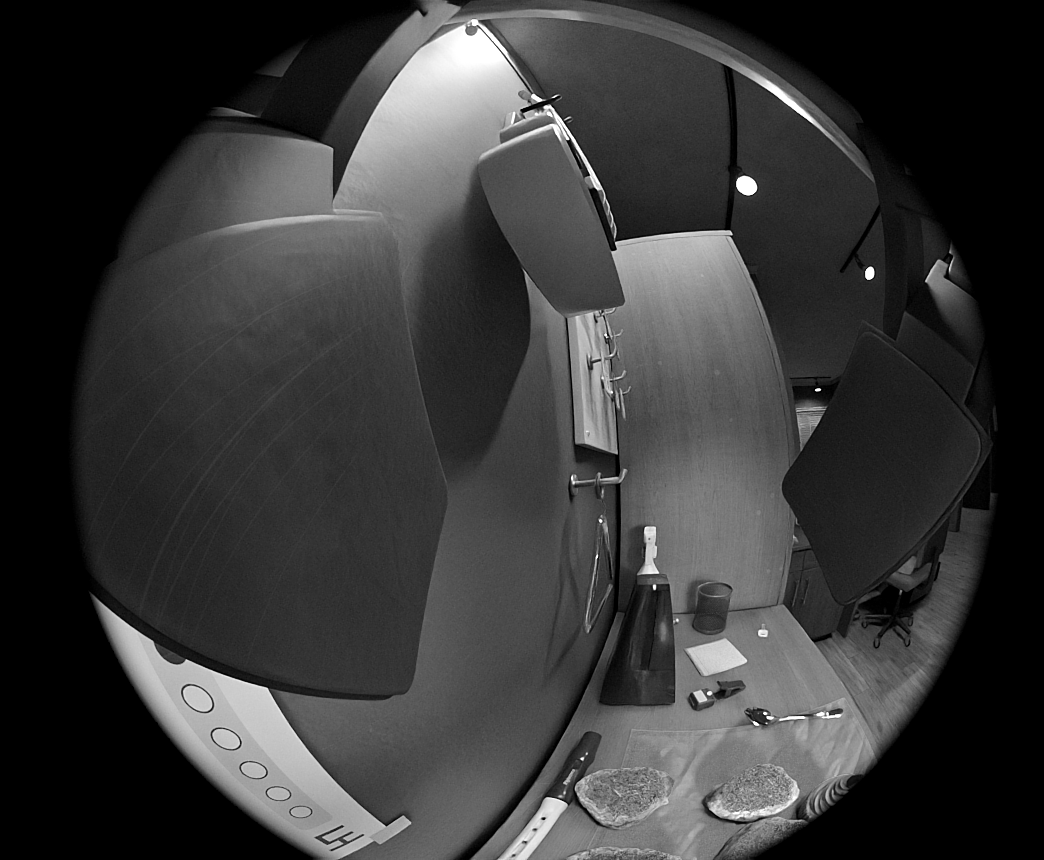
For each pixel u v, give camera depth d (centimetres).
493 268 18.7
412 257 11.1
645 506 60.4
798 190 53.1
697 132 51.1
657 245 61.9
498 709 14.2
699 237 55.9
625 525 62.1
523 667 18.4
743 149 48.5
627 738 19.7
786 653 23.9
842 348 207.9
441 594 12.0
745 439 50.8
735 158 56.6
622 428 64.5
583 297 18.1
